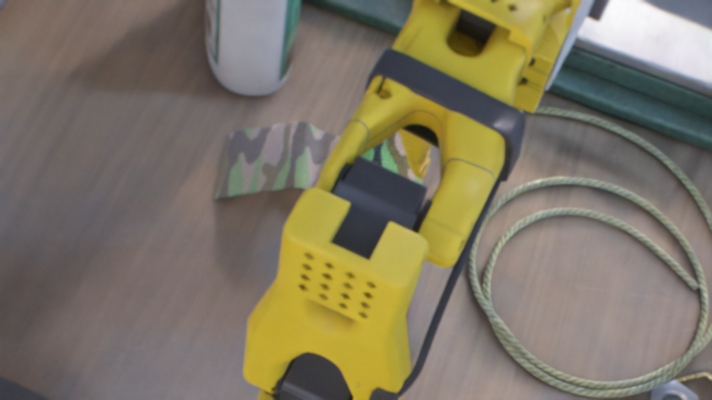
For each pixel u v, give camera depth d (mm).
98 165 754
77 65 780
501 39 501
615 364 778
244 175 762
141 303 723
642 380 772
